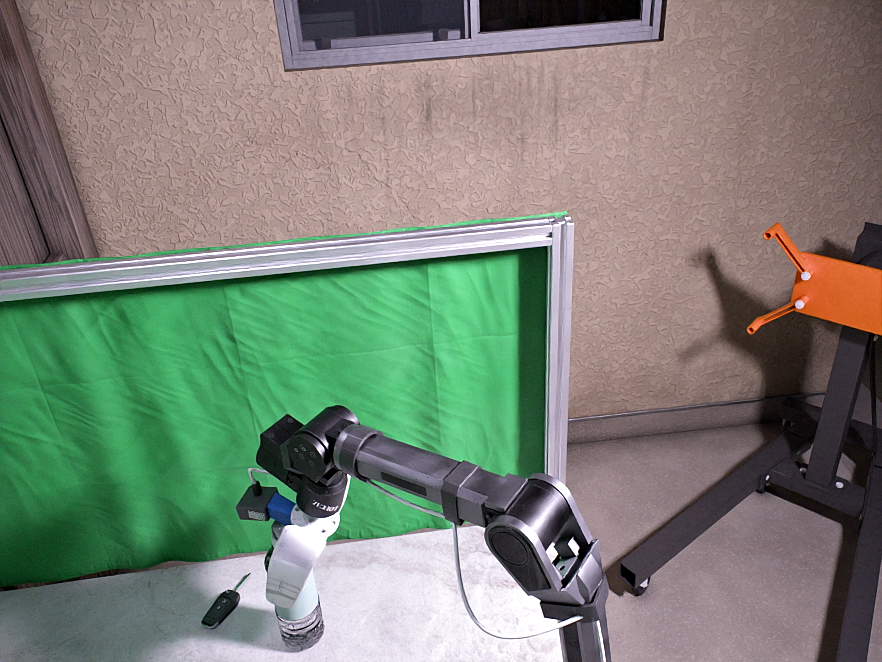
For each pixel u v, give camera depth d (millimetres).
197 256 1014
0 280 979
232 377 1136
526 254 1092
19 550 1251
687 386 2718
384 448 884
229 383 1141
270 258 1007
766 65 2171
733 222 2409
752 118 2244
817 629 2109
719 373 2704
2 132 1944
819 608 2164
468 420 1234
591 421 2748
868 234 2113
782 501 2506
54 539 1245
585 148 2234
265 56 2013
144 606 1234
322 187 2206
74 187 2112
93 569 1294
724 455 2700
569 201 2312
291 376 1146
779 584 2236
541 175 2260
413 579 1248
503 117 2161
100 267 995
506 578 1240
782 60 2169
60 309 1047
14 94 1911
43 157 1994
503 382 1199
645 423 2780
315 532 1008
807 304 2054
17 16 1889
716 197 2359
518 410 1231
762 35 2128
